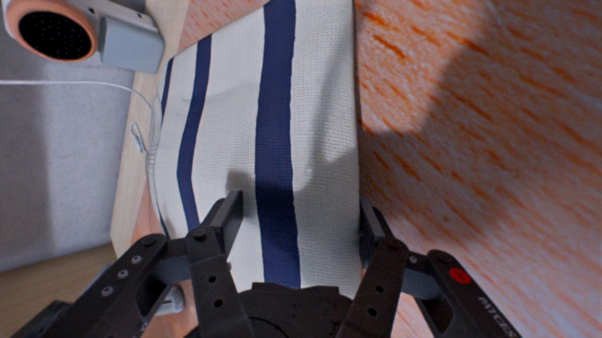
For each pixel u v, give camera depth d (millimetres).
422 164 125
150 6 337
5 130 357
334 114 118
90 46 266
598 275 89
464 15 108
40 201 469
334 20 126
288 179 122
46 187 457
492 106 105
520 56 97
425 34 119
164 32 315
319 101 120
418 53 121
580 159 90
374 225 113
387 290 73
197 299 67
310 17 132
